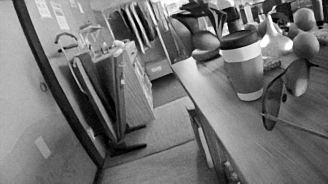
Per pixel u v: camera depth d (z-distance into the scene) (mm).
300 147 157
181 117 1748
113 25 3124
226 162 931
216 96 341
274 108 210
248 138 207
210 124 268
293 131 182
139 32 2947
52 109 1102
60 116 1164
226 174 942
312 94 222
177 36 3272
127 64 1716
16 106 789
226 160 1039
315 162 133
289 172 139
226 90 348
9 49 845
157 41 3273
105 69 1713
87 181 1147
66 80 1404
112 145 1480
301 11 475
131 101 1829
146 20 2646
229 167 880
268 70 348
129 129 1811
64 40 1592
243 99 285
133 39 3229
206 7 406
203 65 554
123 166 1345
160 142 1486
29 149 771
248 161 175
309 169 130
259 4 2199
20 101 830
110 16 3072
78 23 2113
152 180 1109
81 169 1147
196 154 1197
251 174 158
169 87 2665
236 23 765
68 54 1591
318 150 142
